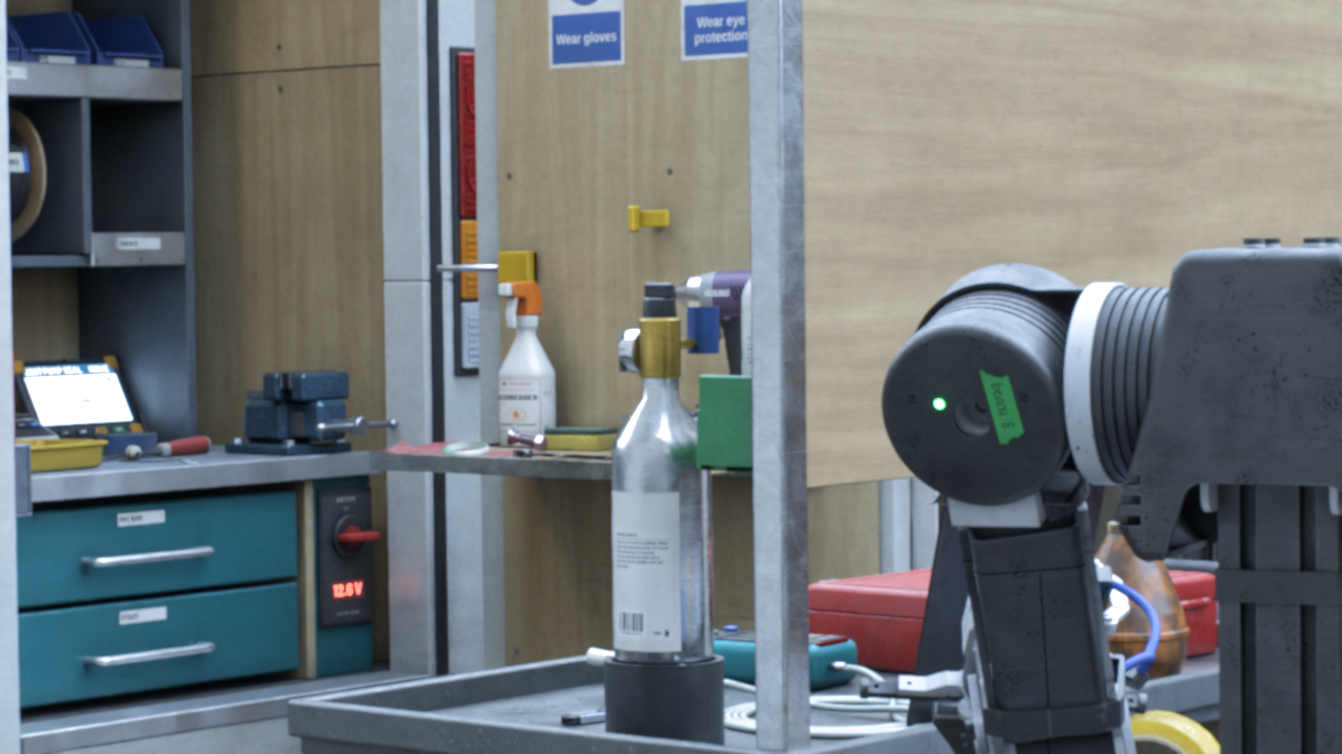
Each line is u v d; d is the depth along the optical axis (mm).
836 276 2422
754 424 2387
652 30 4931
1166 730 2347
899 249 2480
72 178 5390
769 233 2372
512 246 5127
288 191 5578
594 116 5010
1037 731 1763
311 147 5539
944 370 1689
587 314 5033
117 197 5648
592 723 2713
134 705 4961
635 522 2524
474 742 2559
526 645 5138
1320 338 1604
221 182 5683
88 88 5378
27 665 4817
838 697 2808
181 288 5552
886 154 2466
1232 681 1655
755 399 2385
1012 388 1678
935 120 2513
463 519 5322
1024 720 1761
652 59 4933
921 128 2499
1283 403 1613
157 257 5494
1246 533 1658
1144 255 2739
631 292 4975
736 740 2608
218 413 5709
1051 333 1695
